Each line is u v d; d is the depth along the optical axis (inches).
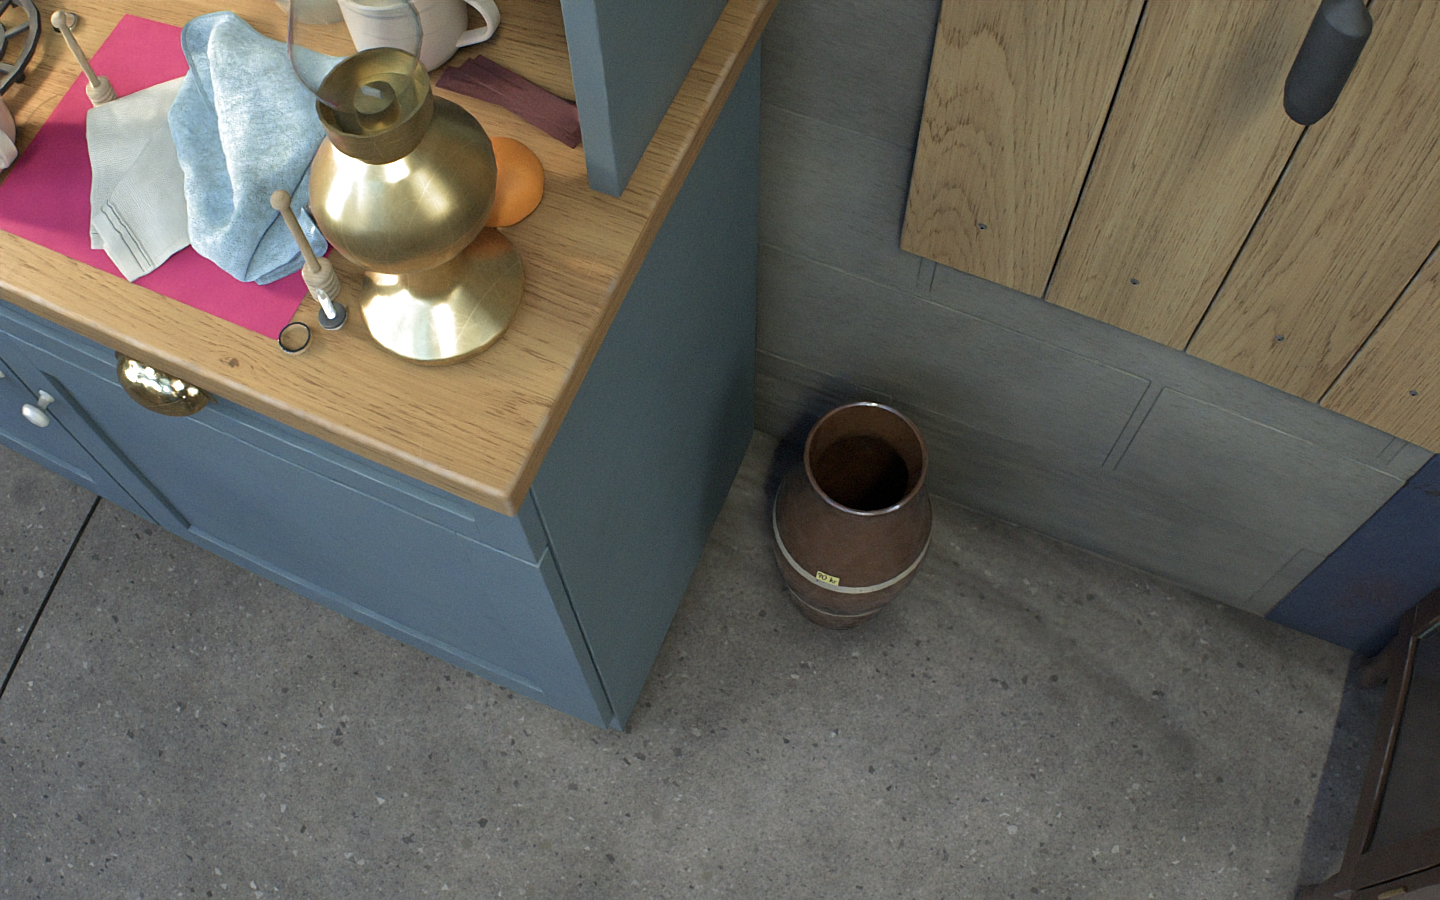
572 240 33.94
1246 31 32.09
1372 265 37.49
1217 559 60.81
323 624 65.04
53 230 34.69
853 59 41.39
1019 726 62.13
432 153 27.27
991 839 59.82
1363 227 36.28
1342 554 54.89
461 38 35.65
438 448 31.57
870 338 56.27
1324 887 53.70
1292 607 61.39
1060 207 42.14
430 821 60.76
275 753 62.18
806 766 61.66
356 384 32.34
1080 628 64.12
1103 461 57.23
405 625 58.45
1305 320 41.37
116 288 33.79
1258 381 47.09
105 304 33.59
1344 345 41.49
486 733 62.62
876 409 53.07
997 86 38.42
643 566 53.37
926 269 50.32
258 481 46.20
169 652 64.41
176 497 56.21
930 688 63.11
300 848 60.13
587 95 30.88
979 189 43.14
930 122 41.20
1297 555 57.14
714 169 42.09
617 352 38.81
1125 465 56.75
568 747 62.28
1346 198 35.61
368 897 59.13
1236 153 36.28
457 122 28.10
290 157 34.27
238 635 64.81
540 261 33.70
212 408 39.29
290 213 30.22
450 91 36.18
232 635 64.81
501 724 62.80
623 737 62.46
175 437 46.08
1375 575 55.19
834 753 61.89
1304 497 52.62
